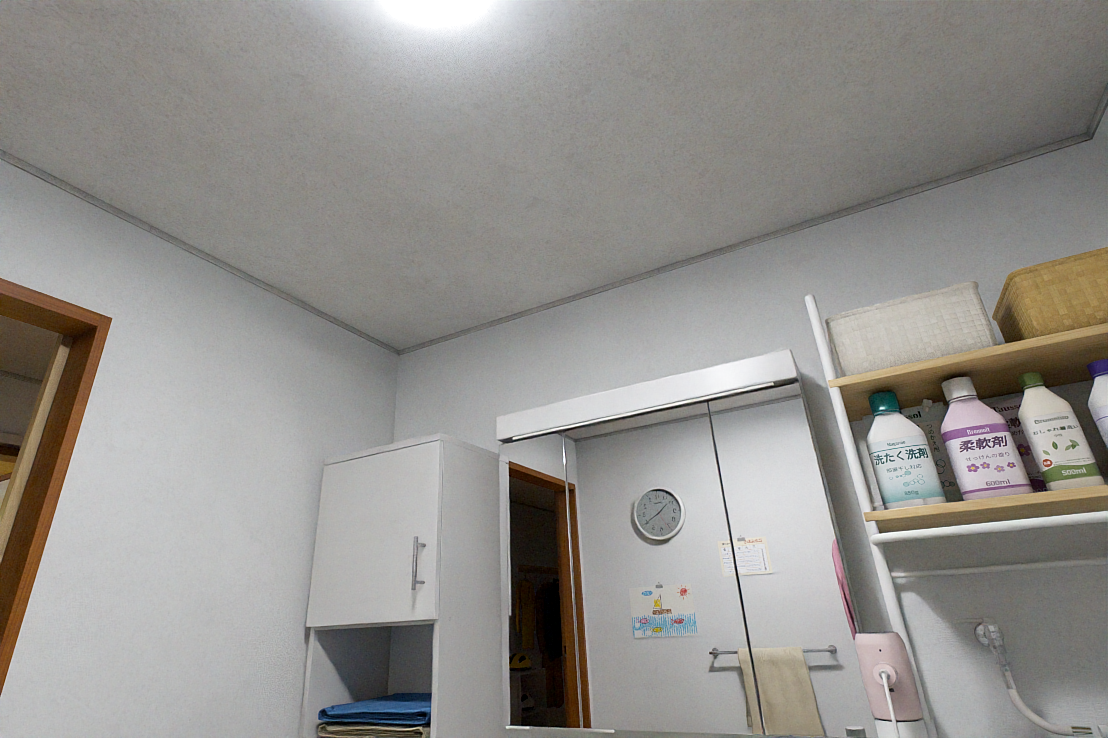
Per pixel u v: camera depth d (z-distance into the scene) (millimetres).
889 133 1475
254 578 1679
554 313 2158
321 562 1798
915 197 1669
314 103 1297
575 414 1750
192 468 1596
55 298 1394
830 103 1376
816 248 1758
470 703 1582
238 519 1678
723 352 1788
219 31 1130
